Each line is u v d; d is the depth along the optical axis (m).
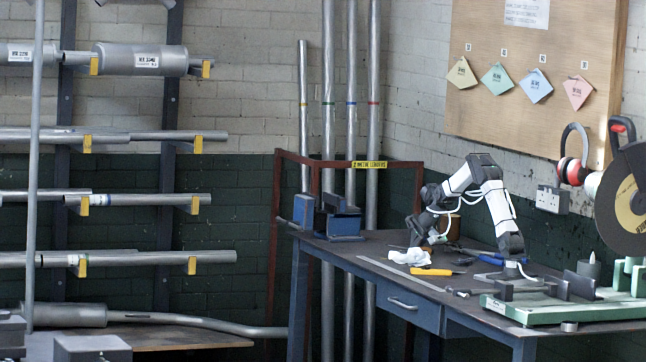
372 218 6.647
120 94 6.260
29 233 4.248
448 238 6.003
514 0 5.675
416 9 6.501
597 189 4.693
